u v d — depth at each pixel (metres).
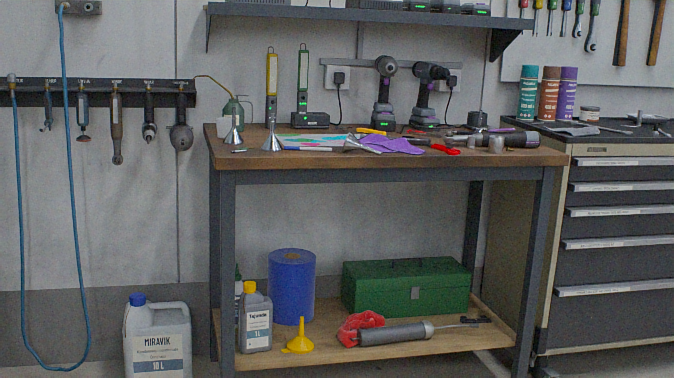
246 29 2.270
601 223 2.255
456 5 2.227
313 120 2.261
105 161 2.262
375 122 2.291
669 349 2.738
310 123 2.260
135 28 2.177
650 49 2.664
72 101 2.181
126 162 2.282
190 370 2.300
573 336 2.351
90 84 2.182
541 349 2.320
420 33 2.431
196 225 2.402
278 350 2.146
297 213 2.490
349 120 2.448
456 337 2.293
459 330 2.347
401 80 2.459
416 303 2.426
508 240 2.519
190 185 2.359
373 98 2.450
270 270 2.310
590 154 2.171
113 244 2.343
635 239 2.278
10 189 2.205
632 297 2.376
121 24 2.163
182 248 2.411
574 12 2.535
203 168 2.356
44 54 2.125
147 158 2.296
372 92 2.443
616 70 2.649
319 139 2.091
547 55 2.553
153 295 2.428
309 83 2.374
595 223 2.249
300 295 2.301
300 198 2.477
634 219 2.288
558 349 2.348
